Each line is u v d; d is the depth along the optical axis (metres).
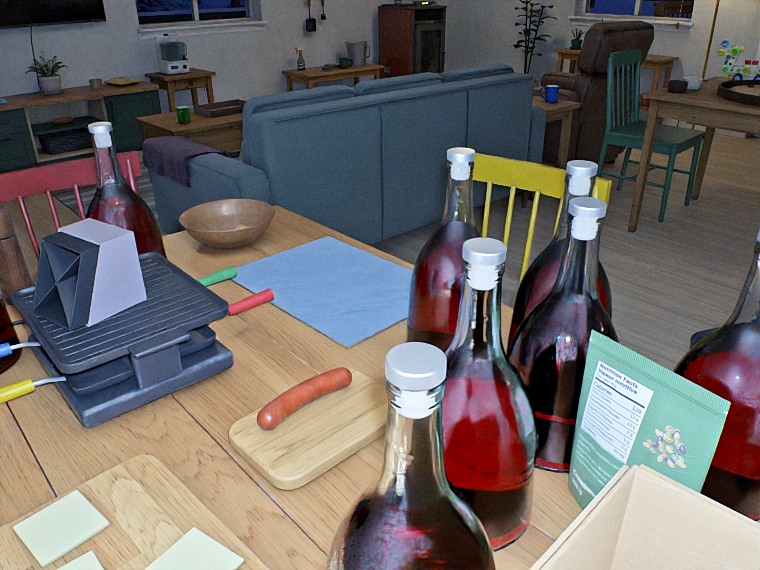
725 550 0.374
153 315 0.796
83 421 0.724
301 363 0.874
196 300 0.833
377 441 0.725
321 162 2.451
